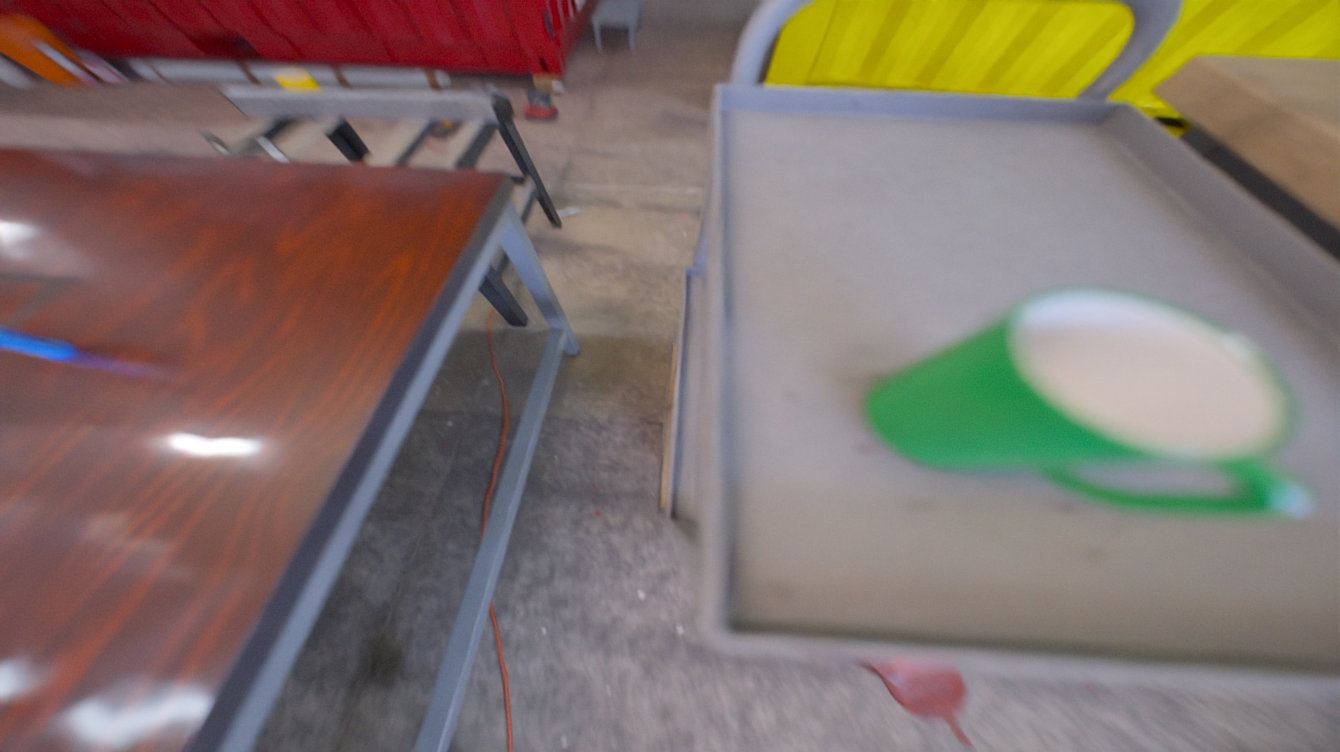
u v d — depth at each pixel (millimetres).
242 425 319
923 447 165
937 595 155
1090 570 161
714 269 224
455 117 907
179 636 241
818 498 175
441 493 936
